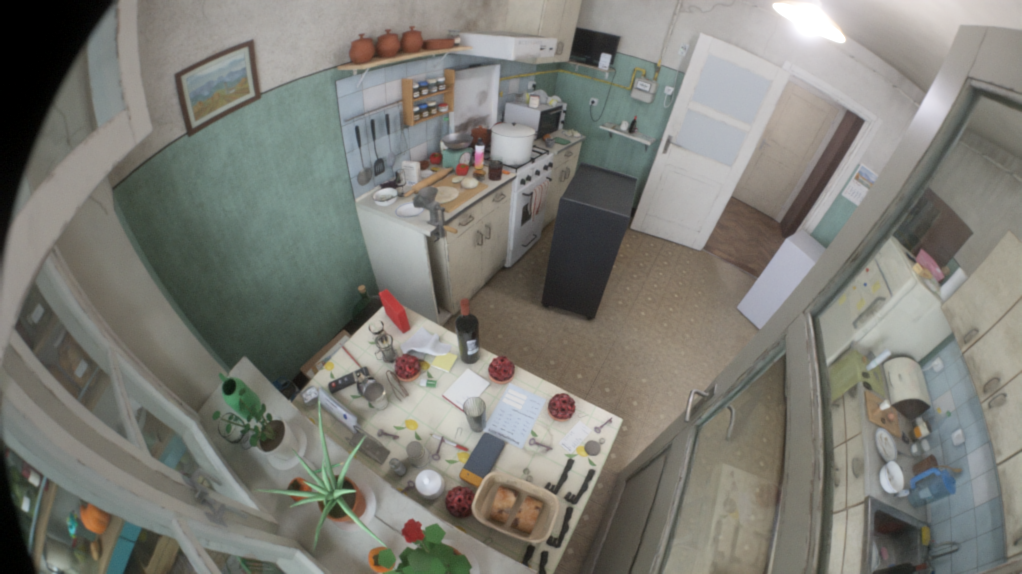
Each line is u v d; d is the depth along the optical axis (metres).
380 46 0.978
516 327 2.335
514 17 1.597
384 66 1.166
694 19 1.848
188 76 0.356
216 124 0.597
